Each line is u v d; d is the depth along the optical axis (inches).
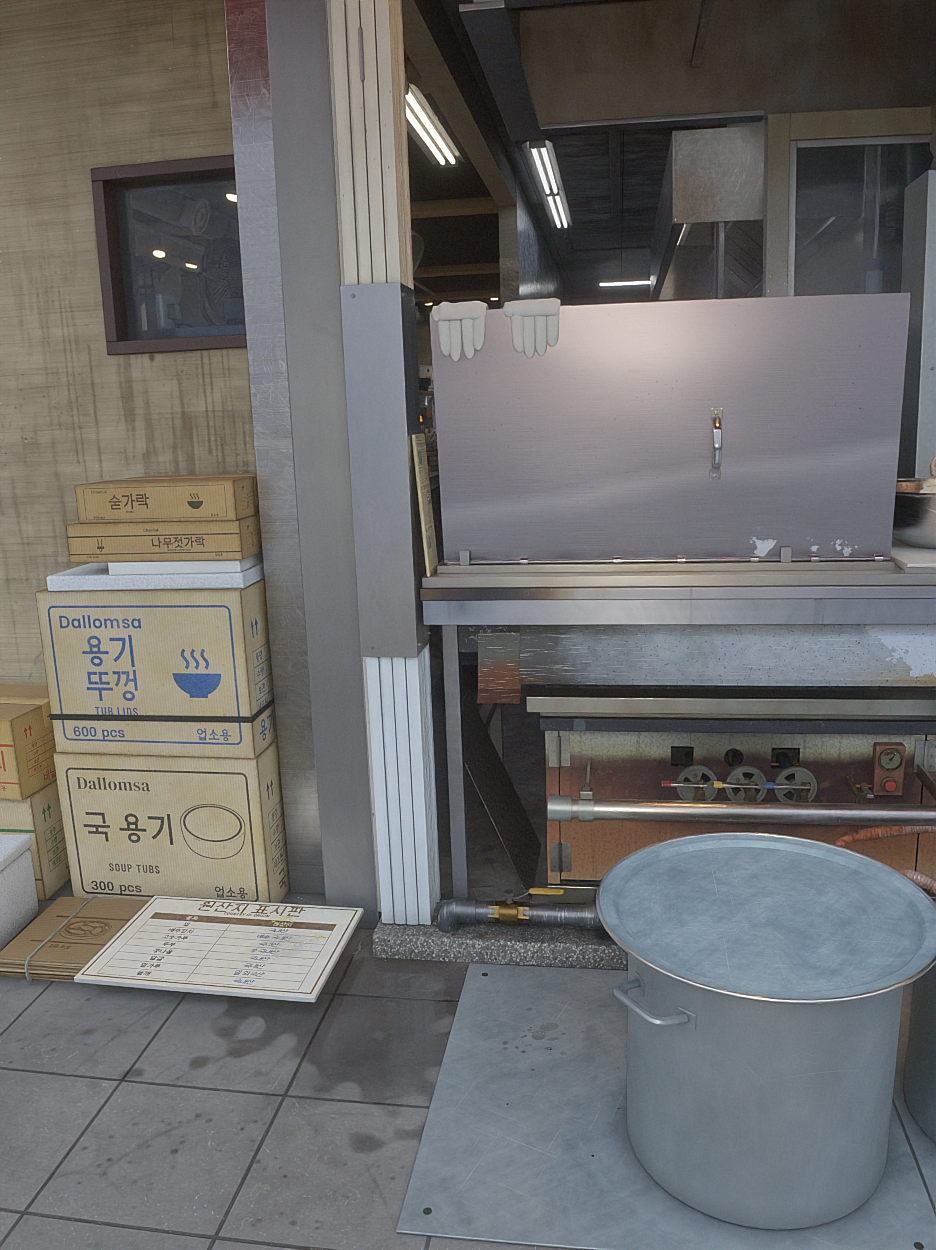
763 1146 49.38
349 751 80.53
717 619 72.47
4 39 85.41
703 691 79.07
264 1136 59.32
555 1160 56.40
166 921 81.33
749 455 71.28
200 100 84.16
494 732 111.24
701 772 78.12
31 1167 56.84
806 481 71.28
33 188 88.01
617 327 69.74
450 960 78.55
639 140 210.18
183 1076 65.13
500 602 74.63
